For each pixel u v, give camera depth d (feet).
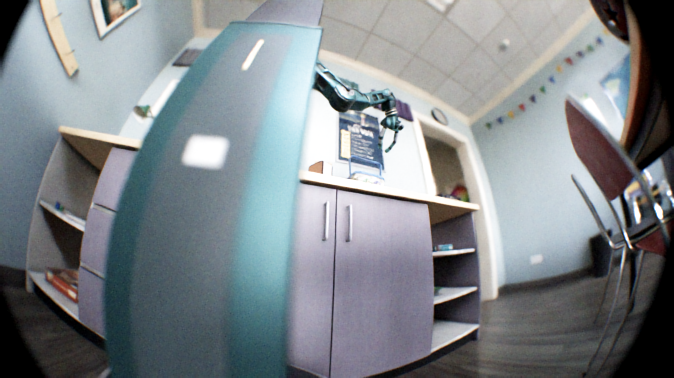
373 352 1.743
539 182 4.884
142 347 0.280
